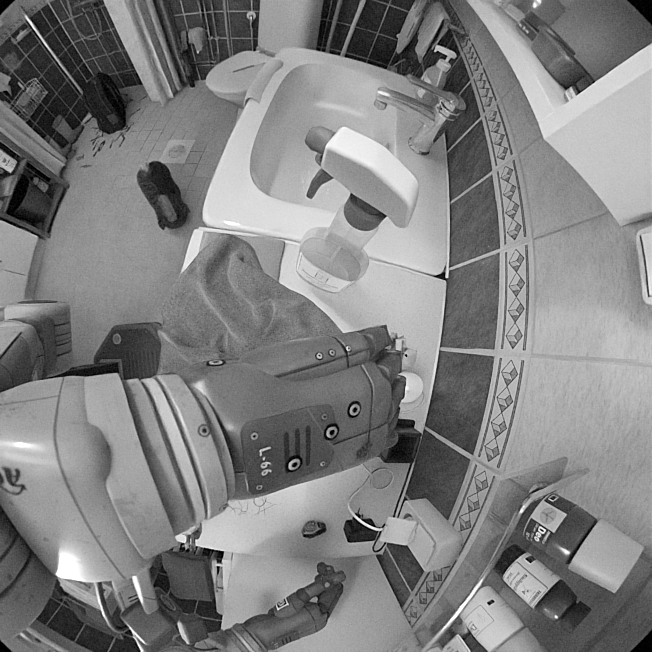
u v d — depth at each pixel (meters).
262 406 0.083
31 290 0.903
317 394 0.097
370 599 0.278
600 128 0.053
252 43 0.846
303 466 0.091
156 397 0.062
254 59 0.776
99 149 1.009
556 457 0.154
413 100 0.299
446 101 0.269
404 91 0.420
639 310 0.096
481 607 0.098
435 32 0.308
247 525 0.343
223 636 0.122
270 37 0.703
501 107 0.245
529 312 0.230
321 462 0.096
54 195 0.901
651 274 0.073
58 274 0.976
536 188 0.213
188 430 0.060
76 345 1.002
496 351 0.277
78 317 1.009
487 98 0.273
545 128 0.082
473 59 0.280
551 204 0.193
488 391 0.277
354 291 0.384
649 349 0.084
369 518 0.378
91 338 1.025
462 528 0.236
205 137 1.154
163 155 1.109
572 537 0.070
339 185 0.525
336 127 0.527
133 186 1.076
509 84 0.212
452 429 0.329
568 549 0.067
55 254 0.968
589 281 0.150
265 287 0.342
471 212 0.354
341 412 0.100
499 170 0.278
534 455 0.180
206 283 0.313
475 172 0.338
